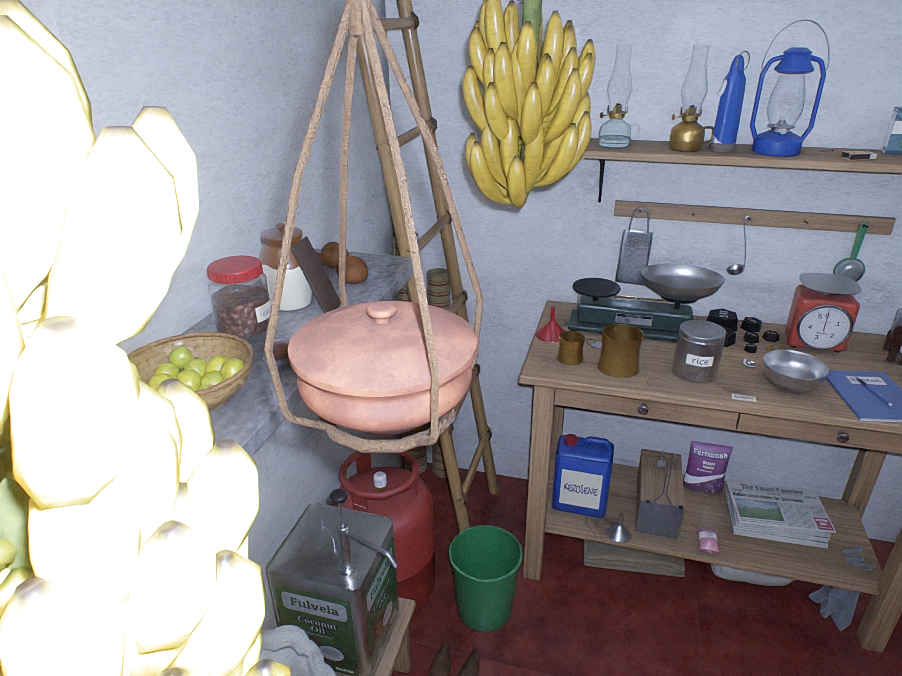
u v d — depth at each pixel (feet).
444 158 7.007
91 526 0.617
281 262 1.648
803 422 5.483
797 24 5.601
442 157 7.008
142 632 0.724
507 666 6.281
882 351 6.238
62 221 0.619
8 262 0.620
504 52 3.390
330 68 1.511
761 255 6.576
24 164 0.571
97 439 0.535
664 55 5.985
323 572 4.764
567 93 3.521
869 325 6.607
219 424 3.193
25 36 0.569
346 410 1.735
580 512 7.107
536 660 6.336
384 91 1.489
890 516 7.541
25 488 0.585
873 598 6.286
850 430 5.402
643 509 6.725
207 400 3.135
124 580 0.684
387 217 7.382
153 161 0.578
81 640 0.598
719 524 6.980
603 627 6.667
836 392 5.586
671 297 6.189
